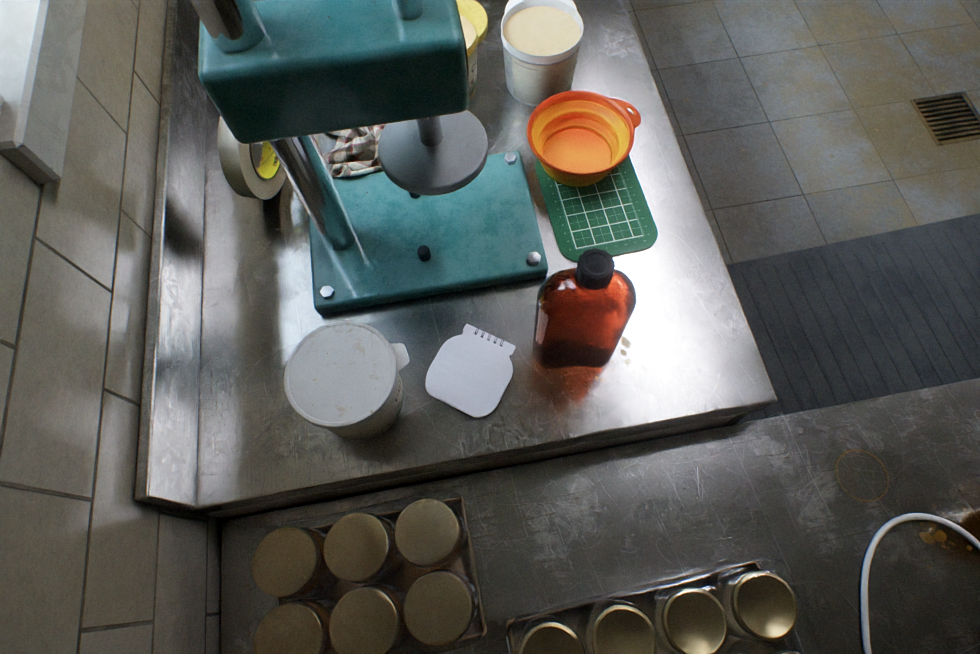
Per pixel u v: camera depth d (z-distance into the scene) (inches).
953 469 27.56
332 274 27.60
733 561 26.07
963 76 78.14
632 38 34.74
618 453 28.06
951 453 27.86
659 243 29.06
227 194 30.57
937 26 81.91
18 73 18.61
